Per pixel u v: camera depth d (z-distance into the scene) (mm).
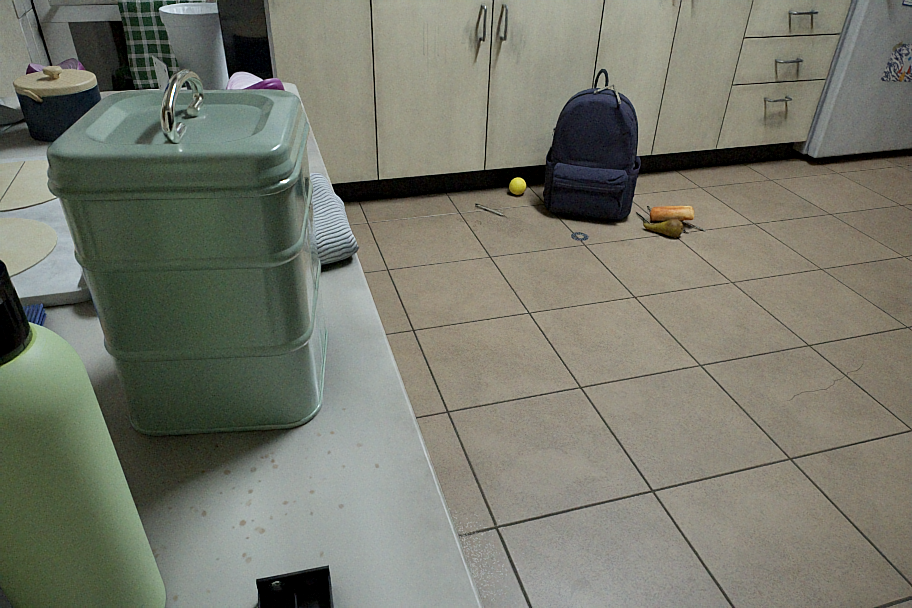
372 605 299
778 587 1171
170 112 309
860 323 1872
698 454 1434
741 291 2000
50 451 214
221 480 358
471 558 1205
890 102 2794
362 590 305
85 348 450
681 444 1458
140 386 364
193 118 352
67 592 243
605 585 1166
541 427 1492
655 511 1304
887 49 2644
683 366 1689
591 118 2188
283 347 360
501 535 1249
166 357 354
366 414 403
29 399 205
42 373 209
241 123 347
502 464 1397
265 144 310
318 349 412
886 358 1739
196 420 381
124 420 394
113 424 391
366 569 315
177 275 329
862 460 1432
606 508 1307
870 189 2684
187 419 380
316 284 412
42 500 219
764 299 1966
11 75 1574
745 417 1536
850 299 1978
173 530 330
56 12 1815
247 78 827
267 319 349
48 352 214
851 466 1416
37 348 212
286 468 366
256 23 833
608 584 1168
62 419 215
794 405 1575
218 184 304
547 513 1293
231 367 363
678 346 1760
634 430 1491
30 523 221
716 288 2011
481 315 1859
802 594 1161
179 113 358
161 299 335
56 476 219
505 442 1450
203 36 858
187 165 300
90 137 313
